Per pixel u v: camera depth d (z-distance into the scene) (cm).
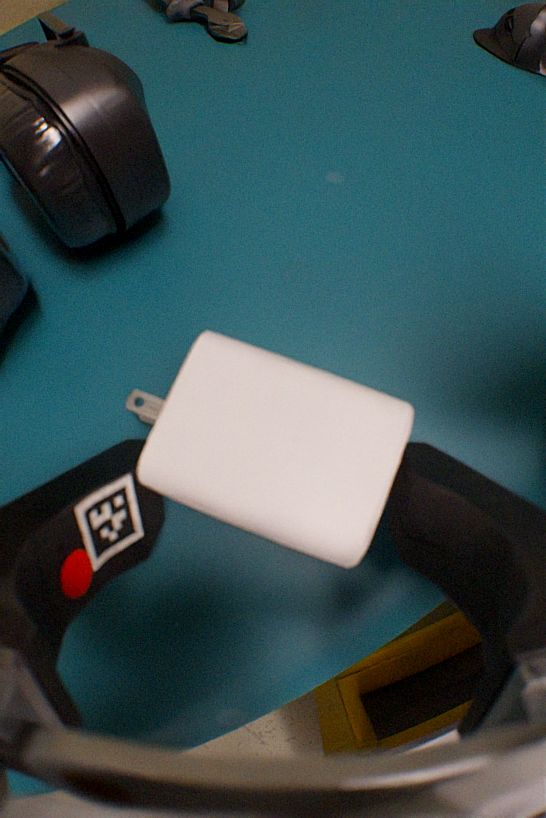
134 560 10.4
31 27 27.1
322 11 23.6
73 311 16.3
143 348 15.8
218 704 12.6
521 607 6.0
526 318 15.8
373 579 13.5
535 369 15.3
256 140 18.6
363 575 13.6
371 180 17.7
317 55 21.1
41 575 7.3
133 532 10.2
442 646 61.1
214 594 13.5
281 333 15.8
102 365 15.7
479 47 22.4
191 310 16.1
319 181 17.7
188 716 12.4
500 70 21.4
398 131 18.8
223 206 17.4
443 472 10.0
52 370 15.7
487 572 7.9
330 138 18.6
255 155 18.3
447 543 9.3
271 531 9.7
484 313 15.9
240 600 13.4
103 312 16.3
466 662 55.4
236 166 18.1
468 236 16.9
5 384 15.6
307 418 10.1
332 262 16.5
